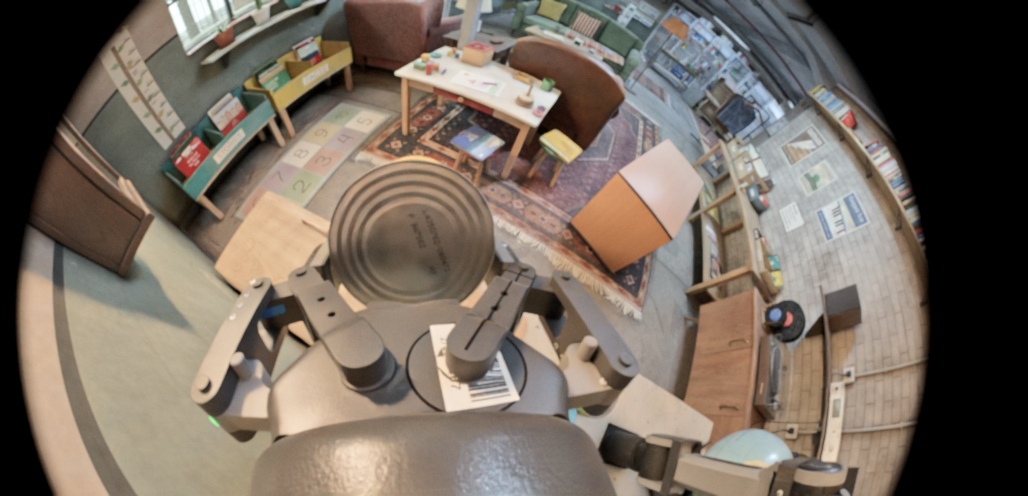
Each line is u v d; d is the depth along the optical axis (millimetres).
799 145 697
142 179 516
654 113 2565
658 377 1545
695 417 485
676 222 1056
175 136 608
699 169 2052
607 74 971
